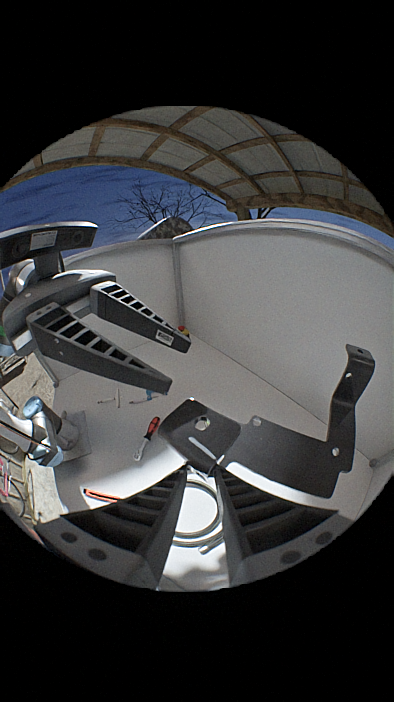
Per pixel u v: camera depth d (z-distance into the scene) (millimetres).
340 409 96
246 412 424
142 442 364
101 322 642
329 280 194
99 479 239
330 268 176
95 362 68
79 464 263
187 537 111
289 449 94
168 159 519
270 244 291
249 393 489
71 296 93
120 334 738
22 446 102
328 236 131
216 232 398
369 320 118
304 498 118
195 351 747
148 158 449
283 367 429
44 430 185
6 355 93
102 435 372
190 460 70
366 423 119
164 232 1953
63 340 59
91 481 225
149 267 654
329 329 243
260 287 398
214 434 77
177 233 2092
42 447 144
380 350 95
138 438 375
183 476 66
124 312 109
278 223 217
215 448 68
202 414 93
